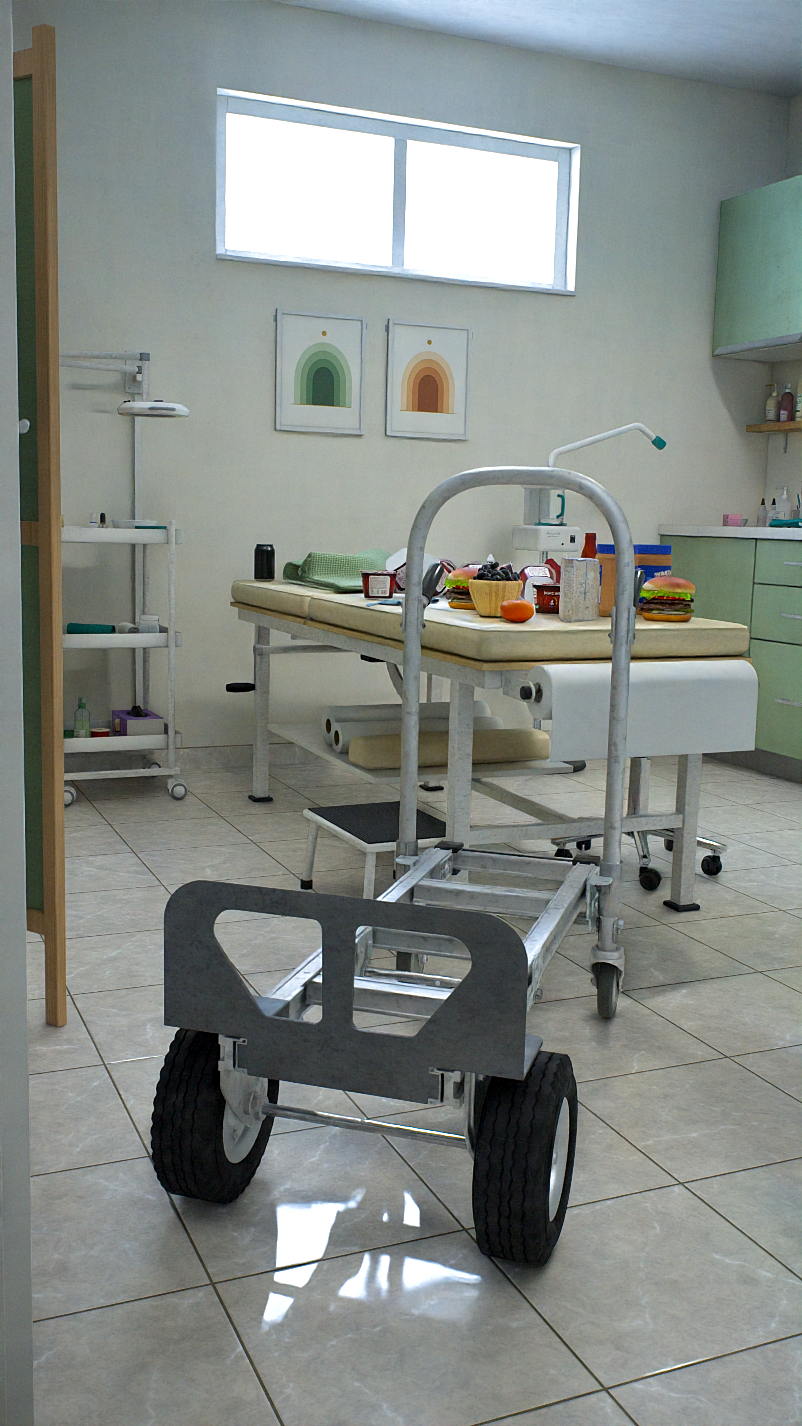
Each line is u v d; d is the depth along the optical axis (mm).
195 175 4360
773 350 5007
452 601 3104
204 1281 1552
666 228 5097
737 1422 1331
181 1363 1401
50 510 2170
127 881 3215
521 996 1466
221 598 4599
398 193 4722
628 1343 1455
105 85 4208
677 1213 1732
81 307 4275
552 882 3302
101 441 4360
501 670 2675
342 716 3709
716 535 4919
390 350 4699
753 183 5225
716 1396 1370
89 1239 1635
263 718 4111
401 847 2432
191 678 4597
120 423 4377
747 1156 1893
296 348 4567
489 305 4846
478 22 4518
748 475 5414
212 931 1576
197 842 3611
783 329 4849
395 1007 1765
